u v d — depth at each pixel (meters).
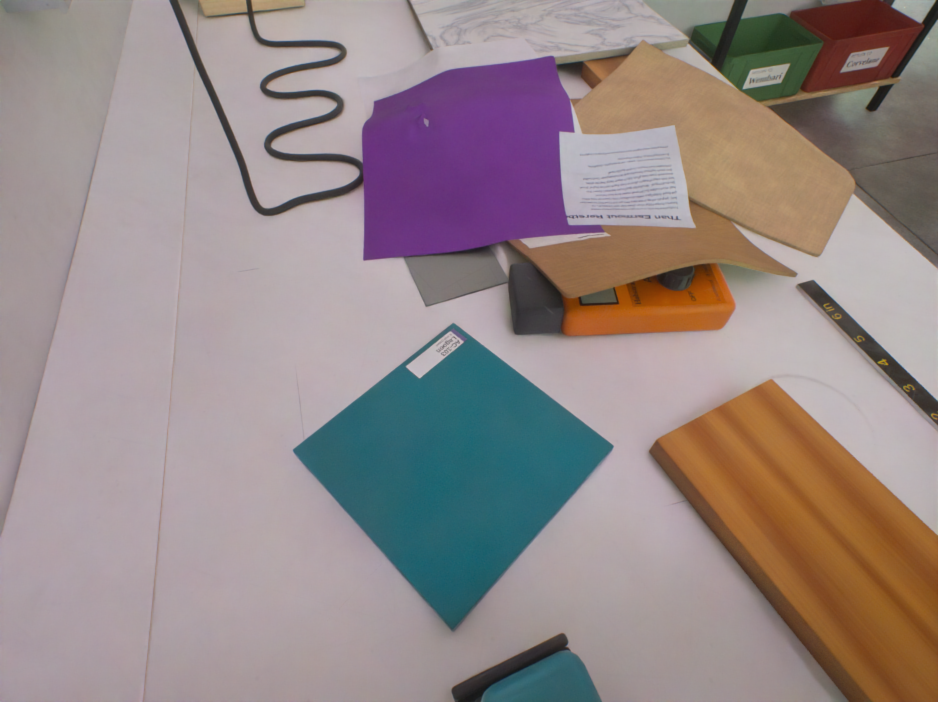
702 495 0.320
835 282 0.447
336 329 0.423
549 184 0.520
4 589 0.312
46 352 0.414
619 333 0.412
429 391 0.377
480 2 0.742
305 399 0.385
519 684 0.213
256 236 0.488
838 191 0.509
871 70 2.080
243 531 0.329
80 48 0.590
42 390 0.392
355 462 0.345
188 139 0.581
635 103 0.567
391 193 0.505
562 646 0.271
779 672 0.284
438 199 0.505
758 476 0.326
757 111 0.580
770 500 0.318
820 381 0.390
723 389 0.386
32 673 0.287
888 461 0.353
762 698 0.277
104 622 0.301
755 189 0.506
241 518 0.334
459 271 0.456
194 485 0.347
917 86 2.360
